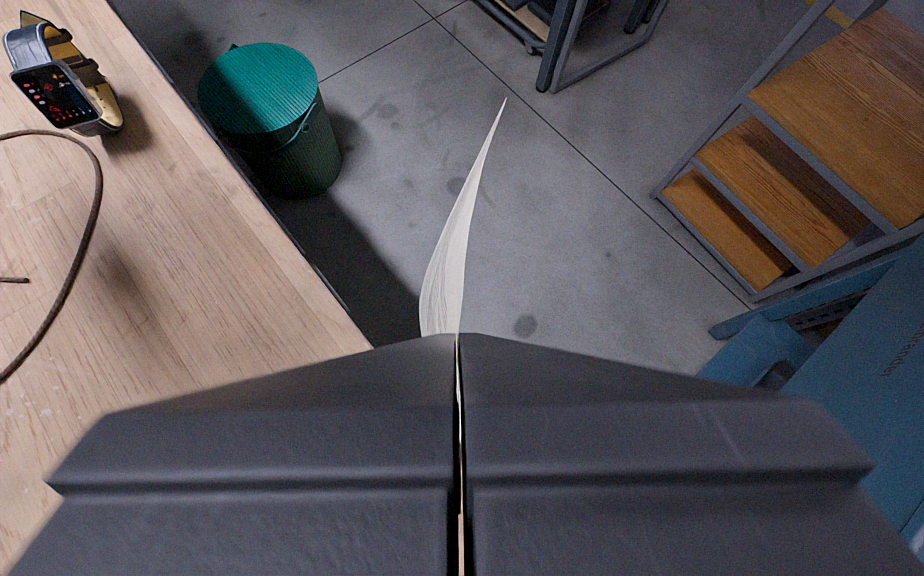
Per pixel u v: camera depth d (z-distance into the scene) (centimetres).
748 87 94.5
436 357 5.8
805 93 93.8
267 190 136.0
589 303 126.0
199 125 34.9
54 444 26.2
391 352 6.6
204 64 153.1
